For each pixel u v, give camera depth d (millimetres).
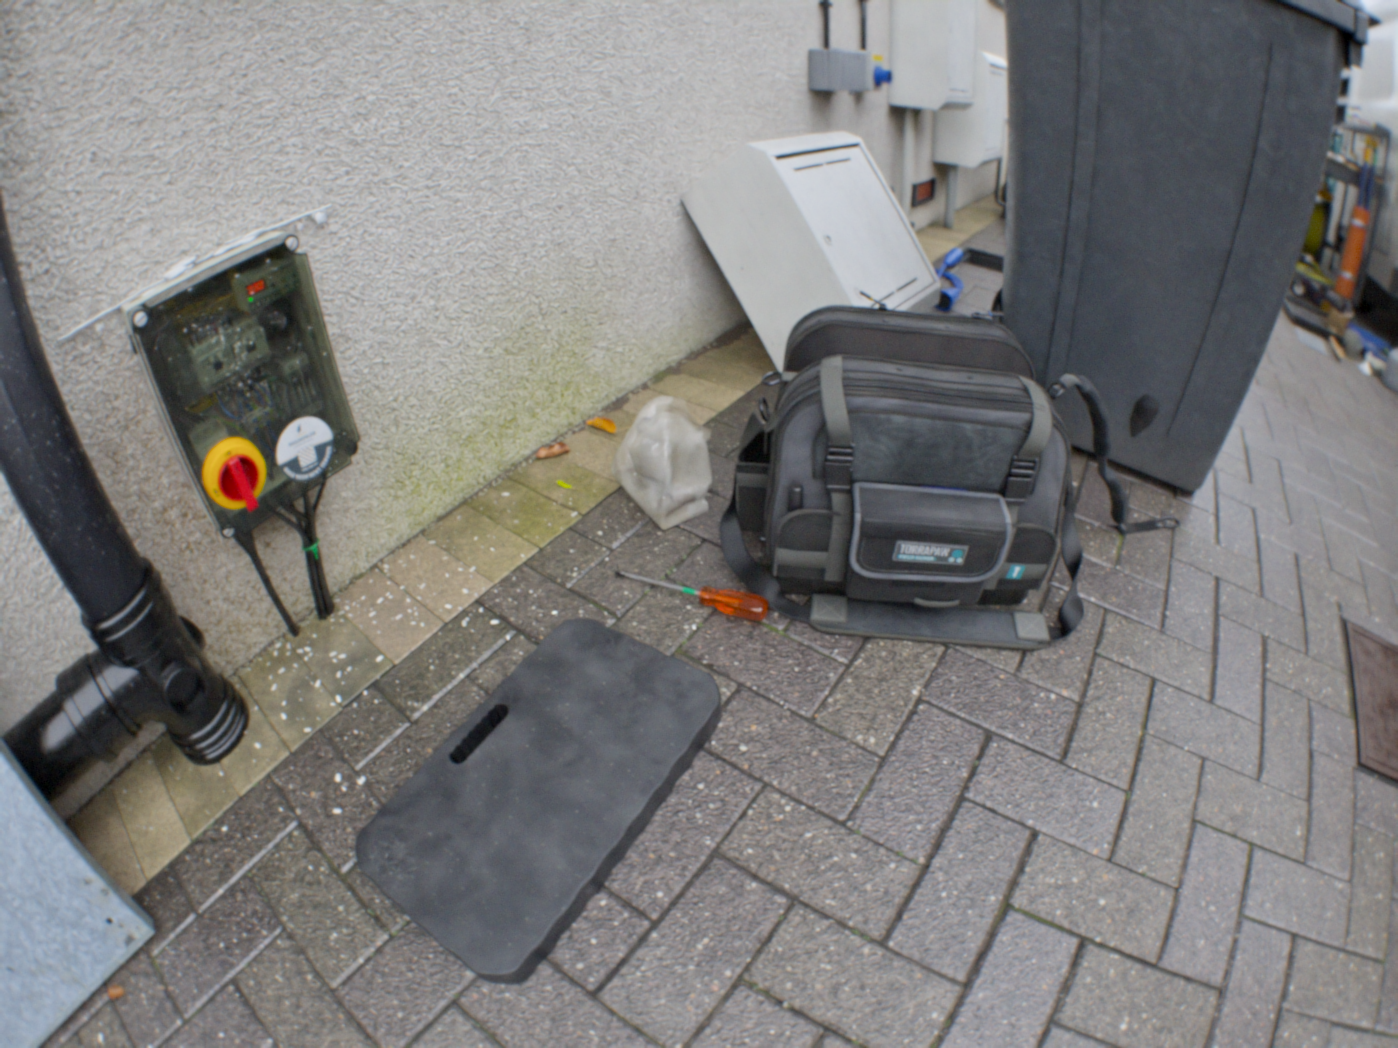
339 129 672
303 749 723
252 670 820
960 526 724
